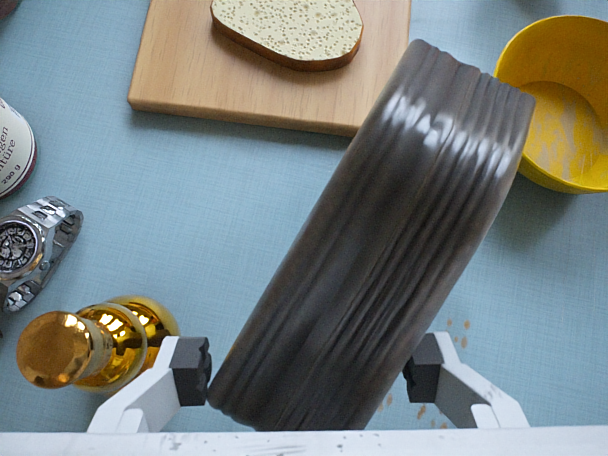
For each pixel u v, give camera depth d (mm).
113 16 367
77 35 362
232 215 331
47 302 315
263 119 334
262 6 336
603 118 347
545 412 305
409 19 354
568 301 322
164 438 115
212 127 346
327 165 341
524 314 319
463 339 314
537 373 310
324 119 332
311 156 343
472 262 327
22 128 312
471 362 311
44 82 352
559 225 334
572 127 348
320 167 341
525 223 334
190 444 113
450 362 146
